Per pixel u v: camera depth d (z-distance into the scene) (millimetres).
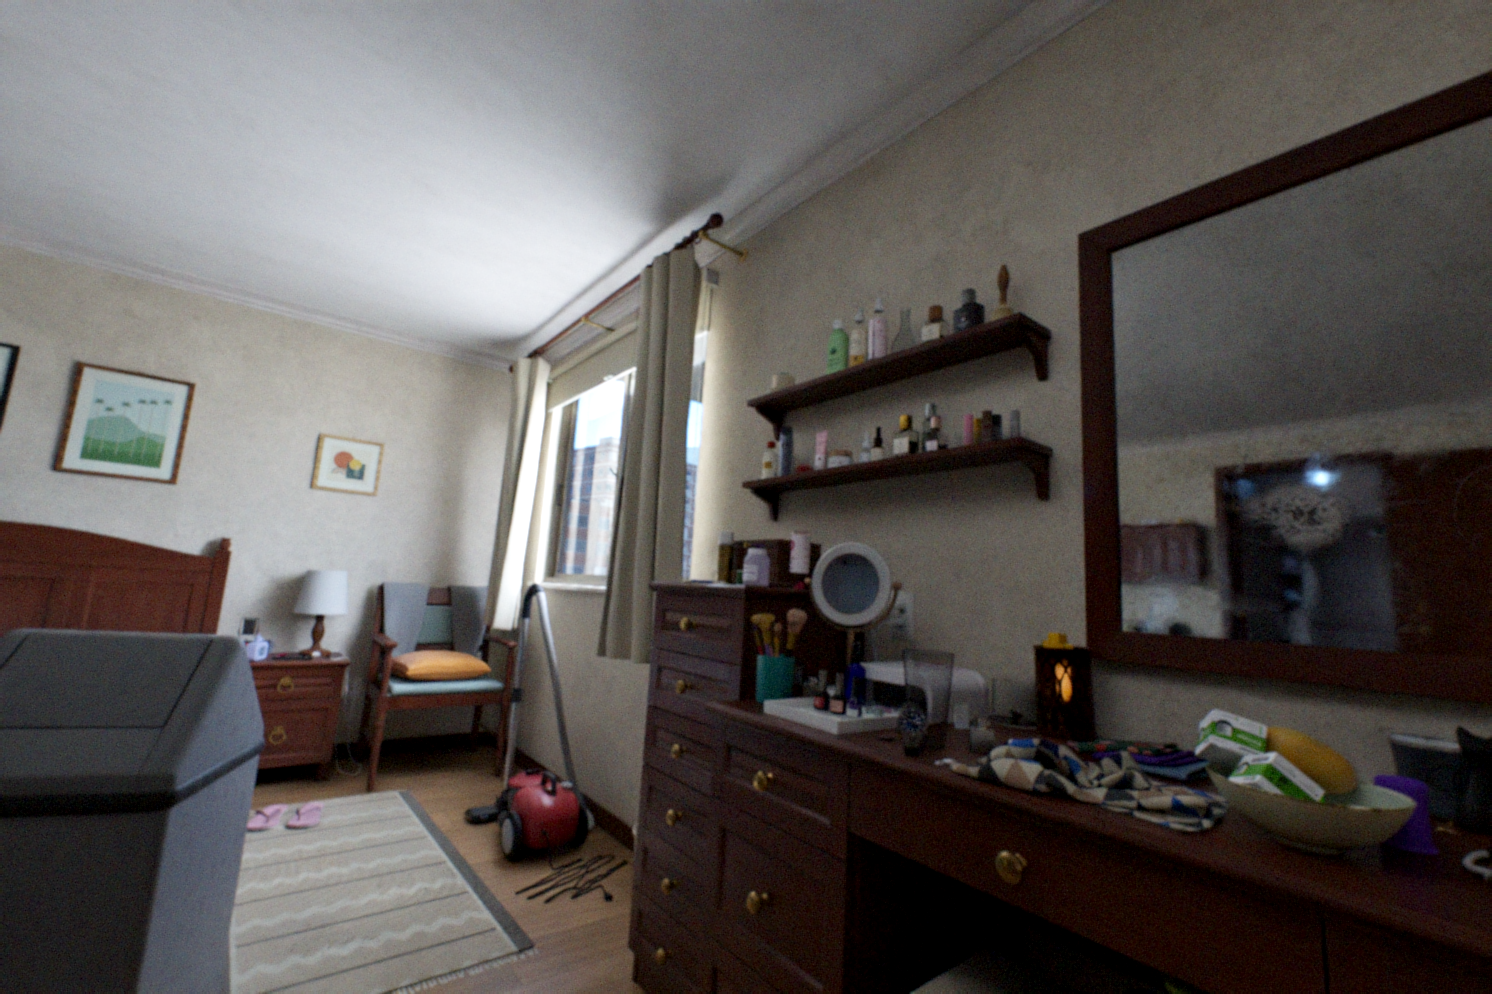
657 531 2143
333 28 1628
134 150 2164
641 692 2504
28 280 2778
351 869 2094
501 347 3807
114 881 952
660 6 1512
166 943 1027
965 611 1435
